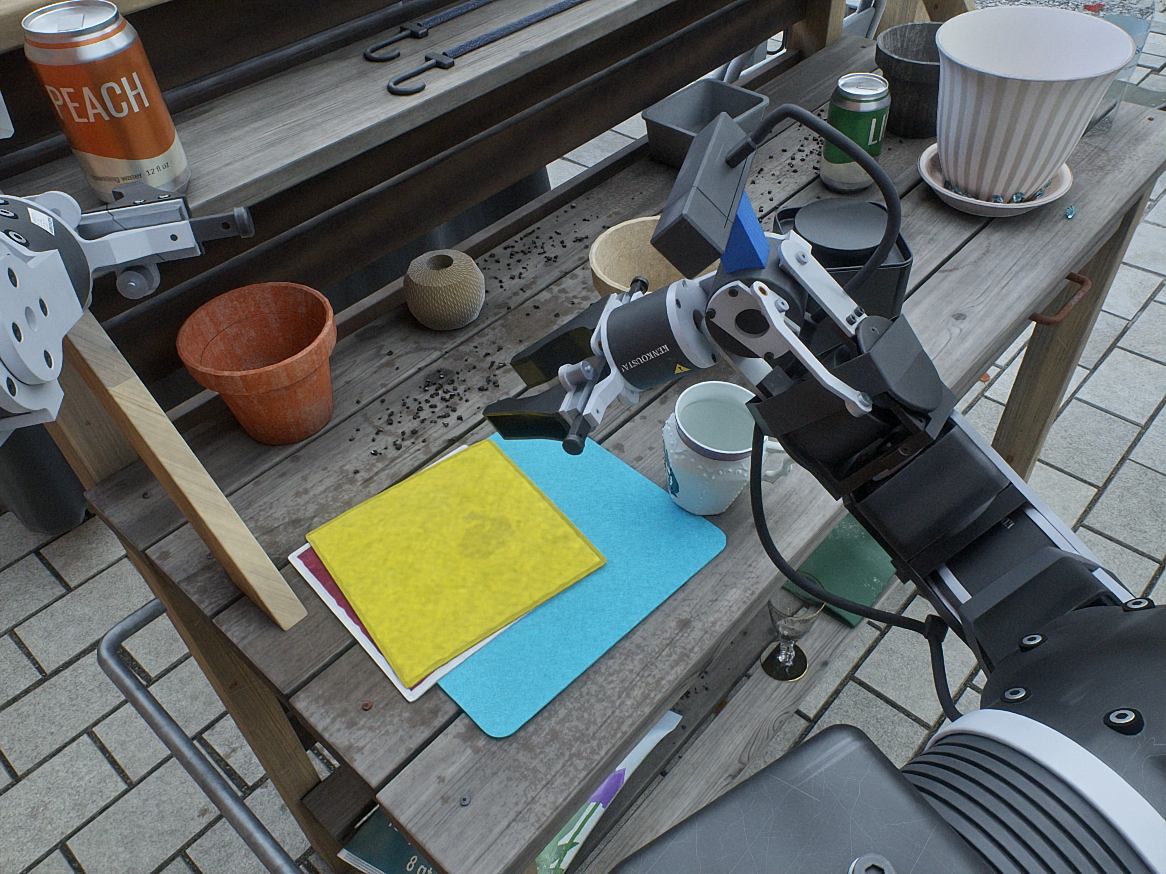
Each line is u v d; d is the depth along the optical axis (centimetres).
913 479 50.8
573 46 86.1
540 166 111.5
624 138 315.8
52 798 156.7
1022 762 28.1
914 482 50.8
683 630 67.6
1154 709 28.4
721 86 119.5
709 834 24.6
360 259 97.2
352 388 88.8
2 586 189.1
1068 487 195.0
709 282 57.8
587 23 86.3
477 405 86.3
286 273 91.1
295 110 75.5
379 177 94.3
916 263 99.4
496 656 66.4
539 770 60.5
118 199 44.2
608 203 111.2
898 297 76.9
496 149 104.8
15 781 159.6
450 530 74.5
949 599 52.0
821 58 137.7
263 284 83.4
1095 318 138.8
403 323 95.9
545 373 65.8
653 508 75.8
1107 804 26.4
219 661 102.9
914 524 51.0
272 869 66.2
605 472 79.0
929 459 50.4
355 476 80.4
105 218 38.9
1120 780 26.8
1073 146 99.4
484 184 105.8
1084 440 204.5
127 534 76.9
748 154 50.0
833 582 144.7
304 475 80.8
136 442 67.4
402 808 59.2
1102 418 209.1
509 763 61.0
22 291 29.2
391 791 60.0
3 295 27.8
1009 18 103.7
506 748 61.7
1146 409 210.4
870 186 111.1
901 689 163.3
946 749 30.1
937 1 128.5
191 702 168.1
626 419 84.4
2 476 171.1
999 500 51.7
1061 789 27.1
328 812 124.5
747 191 111.7
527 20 85.6
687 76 125.3
